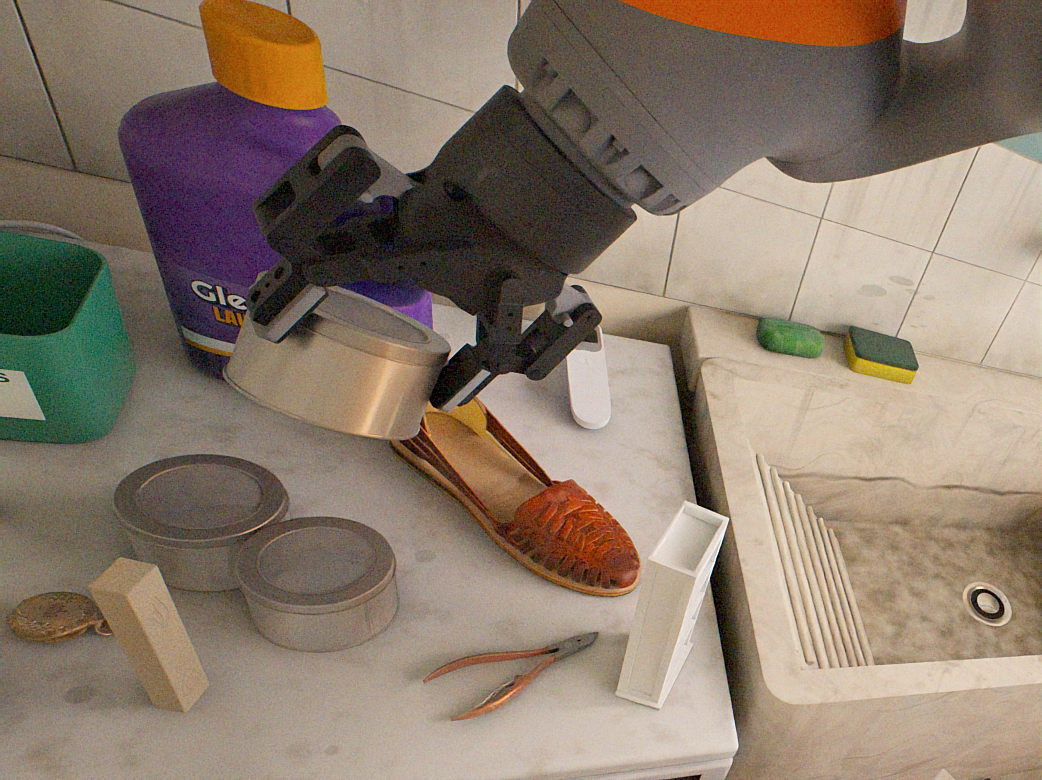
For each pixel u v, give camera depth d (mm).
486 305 391
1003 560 1277
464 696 544
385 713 514
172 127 486
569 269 379
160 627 417
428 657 550
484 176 338
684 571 496
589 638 612
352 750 491
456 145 340
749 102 346
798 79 346
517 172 339
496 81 683
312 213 316
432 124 692
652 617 533
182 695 454
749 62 332
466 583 599
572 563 623
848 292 985
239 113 490
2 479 497
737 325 945
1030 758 1004
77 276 533
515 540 618
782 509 911
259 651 502
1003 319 1114
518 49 325
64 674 448
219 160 497
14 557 473
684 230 848
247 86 480
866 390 987
